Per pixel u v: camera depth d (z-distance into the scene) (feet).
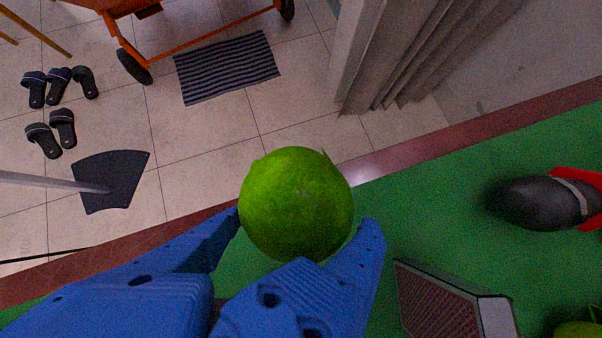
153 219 3.223
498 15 2.152
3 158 3.456
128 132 3.591
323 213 0.233
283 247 0.238
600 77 0.778
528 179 0.545
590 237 0.630
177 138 3.569
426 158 0.691
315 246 0.240
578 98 0.754
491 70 2.753
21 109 3.690
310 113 3.710
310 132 3.616
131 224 3.201
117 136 3.571
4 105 3.709
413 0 1.717
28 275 0.592
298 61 3.992
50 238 3.139
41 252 3.088
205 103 3.746
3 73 3.880
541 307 0.581
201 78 3.867
